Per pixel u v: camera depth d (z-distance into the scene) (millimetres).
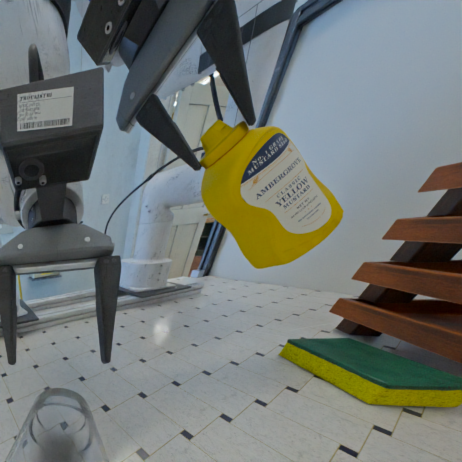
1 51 172
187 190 398
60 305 571
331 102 420
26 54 168
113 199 1965
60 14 169
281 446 173
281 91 478
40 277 1971
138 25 185
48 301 553
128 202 2019
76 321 465
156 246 483
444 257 247
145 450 182
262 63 268
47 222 188
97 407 232
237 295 513
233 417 203
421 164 351
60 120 108
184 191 402
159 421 207
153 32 193
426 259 254
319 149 446
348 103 402
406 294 269
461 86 312
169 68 206
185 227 2166
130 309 499
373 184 396
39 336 413
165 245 486
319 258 478
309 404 208
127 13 160
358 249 427
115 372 285
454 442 163
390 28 351
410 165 360
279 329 345
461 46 307
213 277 693
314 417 194
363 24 372
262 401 217
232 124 312
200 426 198
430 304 276
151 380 263
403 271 245
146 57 204
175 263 2369
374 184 395
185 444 183
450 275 210
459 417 180
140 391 247
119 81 1546
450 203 235
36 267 201
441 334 214
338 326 326
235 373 259
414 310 285
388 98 365
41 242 188
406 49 343
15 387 277
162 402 229
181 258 2360
